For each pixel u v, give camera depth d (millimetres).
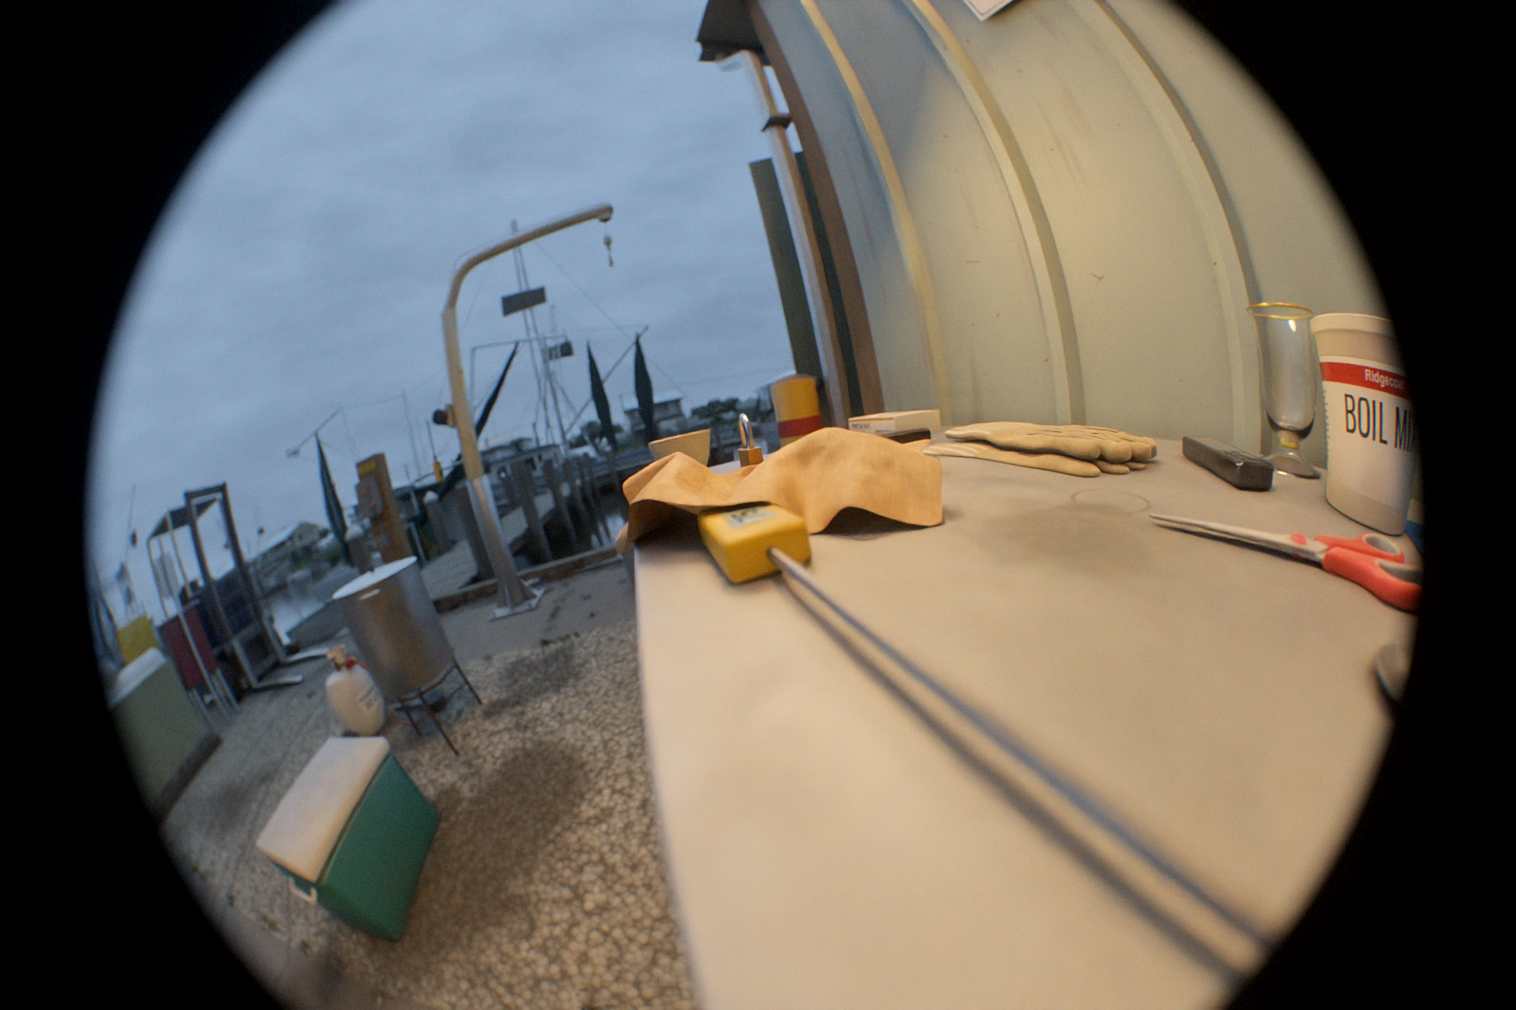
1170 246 186
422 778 908
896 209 593
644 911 559
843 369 1013
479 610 2597
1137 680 62
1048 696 73
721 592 178
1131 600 90
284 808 274
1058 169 270
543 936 454
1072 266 344
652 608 175
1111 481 203
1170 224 168
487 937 406
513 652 1861
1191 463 193
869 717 87
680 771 81
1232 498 115
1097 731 56
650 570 227
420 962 248
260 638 1580
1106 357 356
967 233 491
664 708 105
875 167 576
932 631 115
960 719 77
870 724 85
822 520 229
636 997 342
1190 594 76
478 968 310
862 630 104
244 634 1290
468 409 2170
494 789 914
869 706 91
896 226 616
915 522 203
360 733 1054
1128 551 118
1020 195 344
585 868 668
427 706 994
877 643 96
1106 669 71
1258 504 95
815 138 710
